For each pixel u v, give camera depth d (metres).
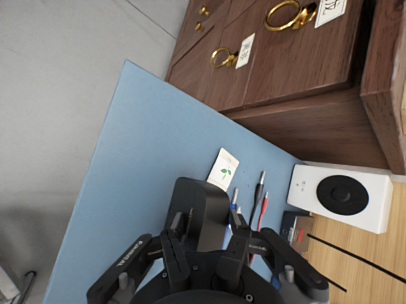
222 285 0.082
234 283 0.082
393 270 0.362
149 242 0.132
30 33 0.662
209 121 0.252
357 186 0.312
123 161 0.185
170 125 0.215
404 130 0.224
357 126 0.245
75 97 0.761
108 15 0.810
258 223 0.350
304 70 0.232
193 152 0.240
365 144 0.301
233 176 0.295
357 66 0.455
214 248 0.168
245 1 0.422
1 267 0.575
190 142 0.235
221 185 0.257
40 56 0.683
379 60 0.157
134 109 0.187
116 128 0.178
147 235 0.136
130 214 0.194
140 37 0.905
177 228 0.151
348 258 0.423
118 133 0.180
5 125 0.642
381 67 0.155
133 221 0.197
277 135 0.386
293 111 0.253
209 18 0.604
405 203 0.374
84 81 0.776
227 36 0.449
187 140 0.232
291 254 0.104
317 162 0.557
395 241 0.370
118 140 0.180
